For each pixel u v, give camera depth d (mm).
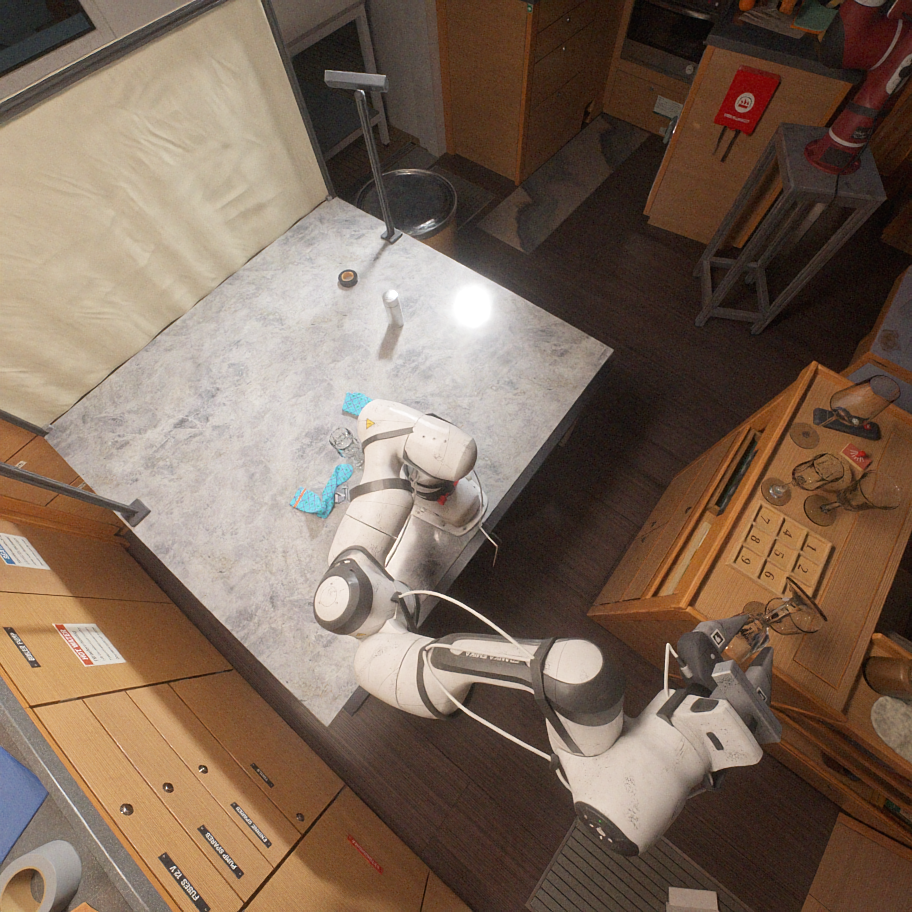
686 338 2210
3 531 1241
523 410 1243
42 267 1024
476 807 1459
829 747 975
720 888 1362
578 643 496
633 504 1873
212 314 1397
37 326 1088
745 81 1707
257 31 1107
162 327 1374
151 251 1213
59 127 908
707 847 1404
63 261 1055
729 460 1244
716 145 1952
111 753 876
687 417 2033
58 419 1253
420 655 592
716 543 874
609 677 457
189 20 965
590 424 2024
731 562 861
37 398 1178
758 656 587
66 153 944
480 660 527
